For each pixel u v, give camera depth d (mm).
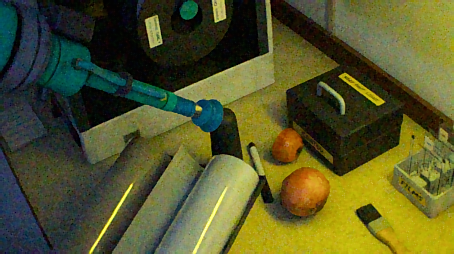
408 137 1102
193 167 981
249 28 1228
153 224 912
